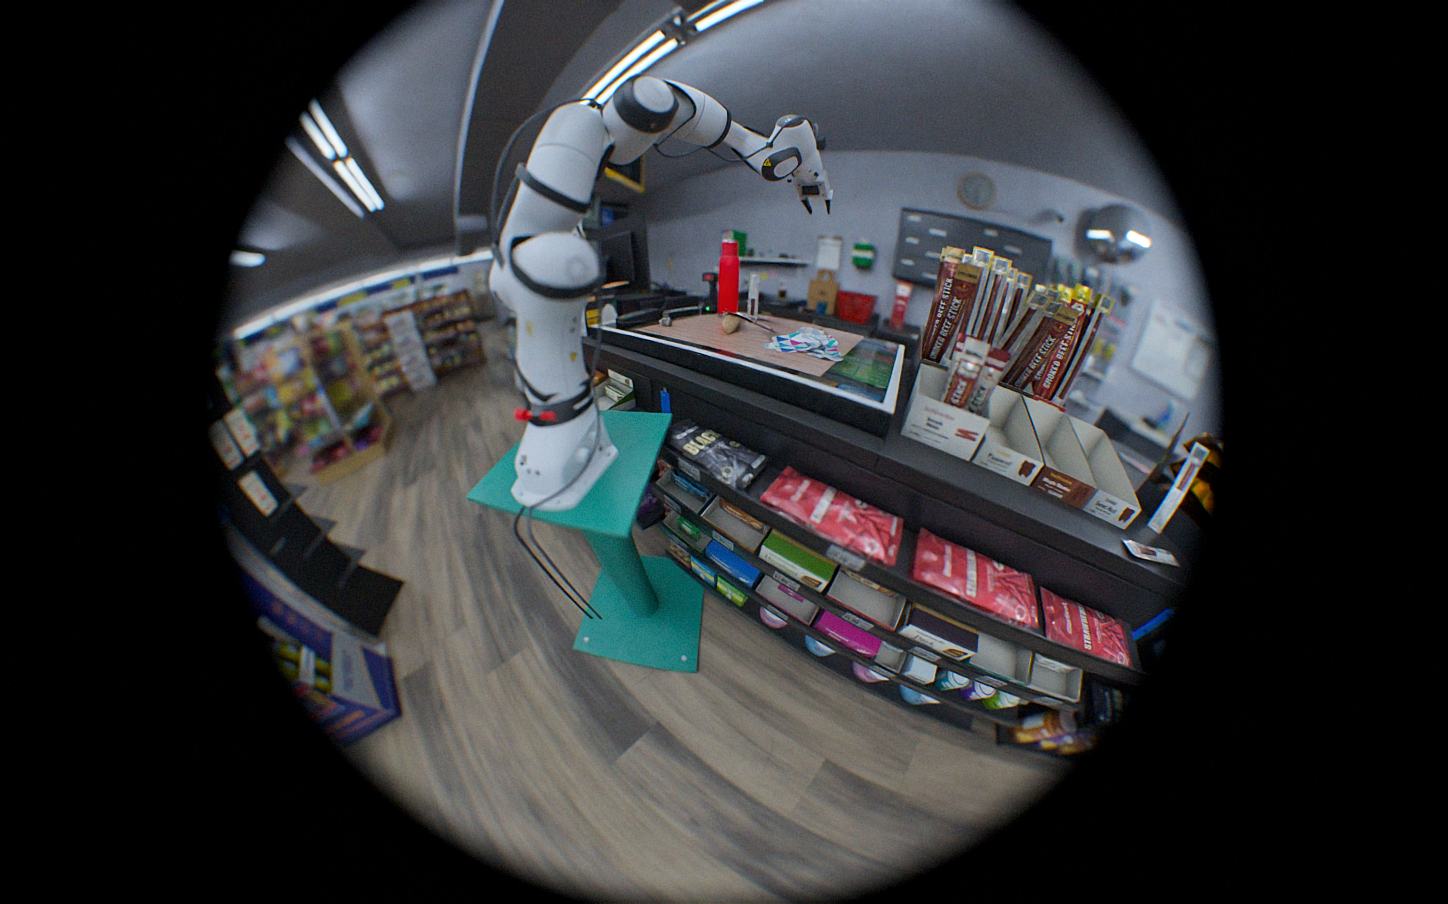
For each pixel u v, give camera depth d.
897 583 0.301
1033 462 0.263
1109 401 0.807
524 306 0.274
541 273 0.241
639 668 0.696
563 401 0.379
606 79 0.716
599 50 0.546
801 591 0.458
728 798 0.319
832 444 0.428
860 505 0.411
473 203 1.510
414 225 1.835
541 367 0.340
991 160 0.875
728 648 0.784
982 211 1.116
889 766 0.327
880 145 1.290
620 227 1.174
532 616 0.794
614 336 0.864
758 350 0.662
